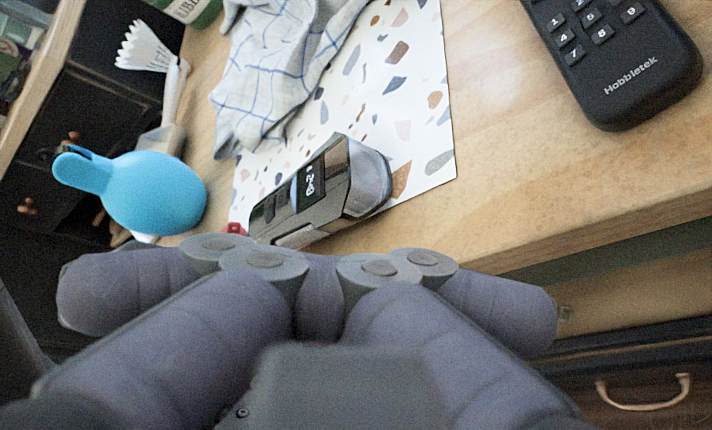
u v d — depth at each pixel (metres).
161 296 0.111
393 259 0.125
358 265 0.119
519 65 0.239
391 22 0.331
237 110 0.431
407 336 0.093
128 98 0.722
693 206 0.177
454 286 0.121
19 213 1.070
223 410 0.083
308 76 0.372
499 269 0.239
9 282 1.121
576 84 0.195
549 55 0.227
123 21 0.732
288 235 0.292
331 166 0.268
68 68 0.666
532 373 0.083
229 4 0.528
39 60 0.664
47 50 0.635
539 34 0.220
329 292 0.113
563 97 0.215
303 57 0.382
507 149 0.229
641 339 0.495
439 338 0.090
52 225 1.130
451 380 0.082
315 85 0.376
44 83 0.675
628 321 0.536
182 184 0.445
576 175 0.199
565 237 0.203
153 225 0.440
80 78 0.682
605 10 0.194
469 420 0.075
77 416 0.062
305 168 0.290
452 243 0.237
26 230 1.178
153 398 0.070
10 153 0.834
